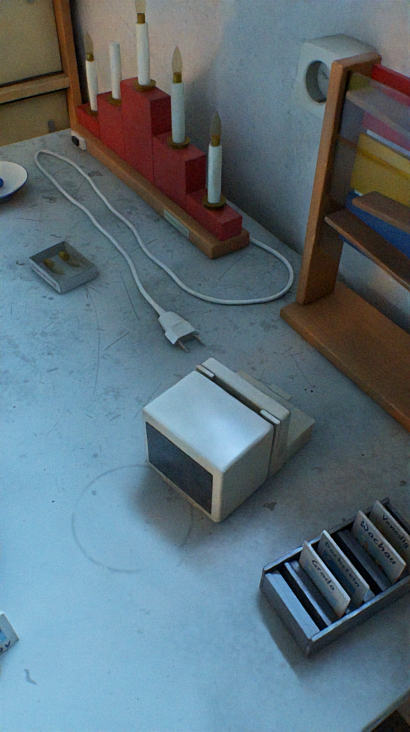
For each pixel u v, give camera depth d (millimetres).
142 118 771
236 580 461
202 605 448
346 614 415
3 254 748
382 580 435
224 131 823
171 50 850
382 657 422
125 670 415
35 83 1076
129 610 444
